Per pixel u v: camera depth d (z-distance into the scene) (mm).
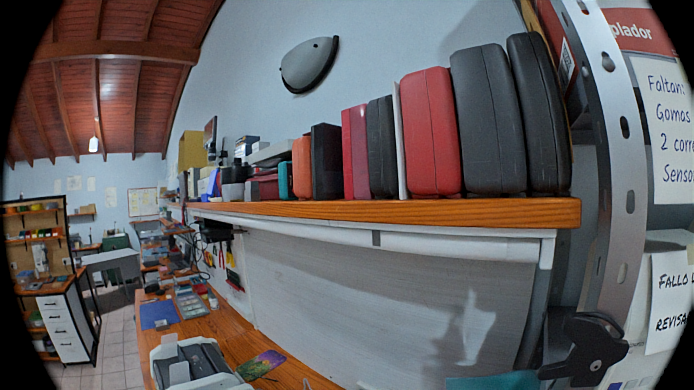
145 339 813
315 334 814
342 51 669
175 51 1868
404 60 538
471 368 439
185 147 1069
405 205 238
